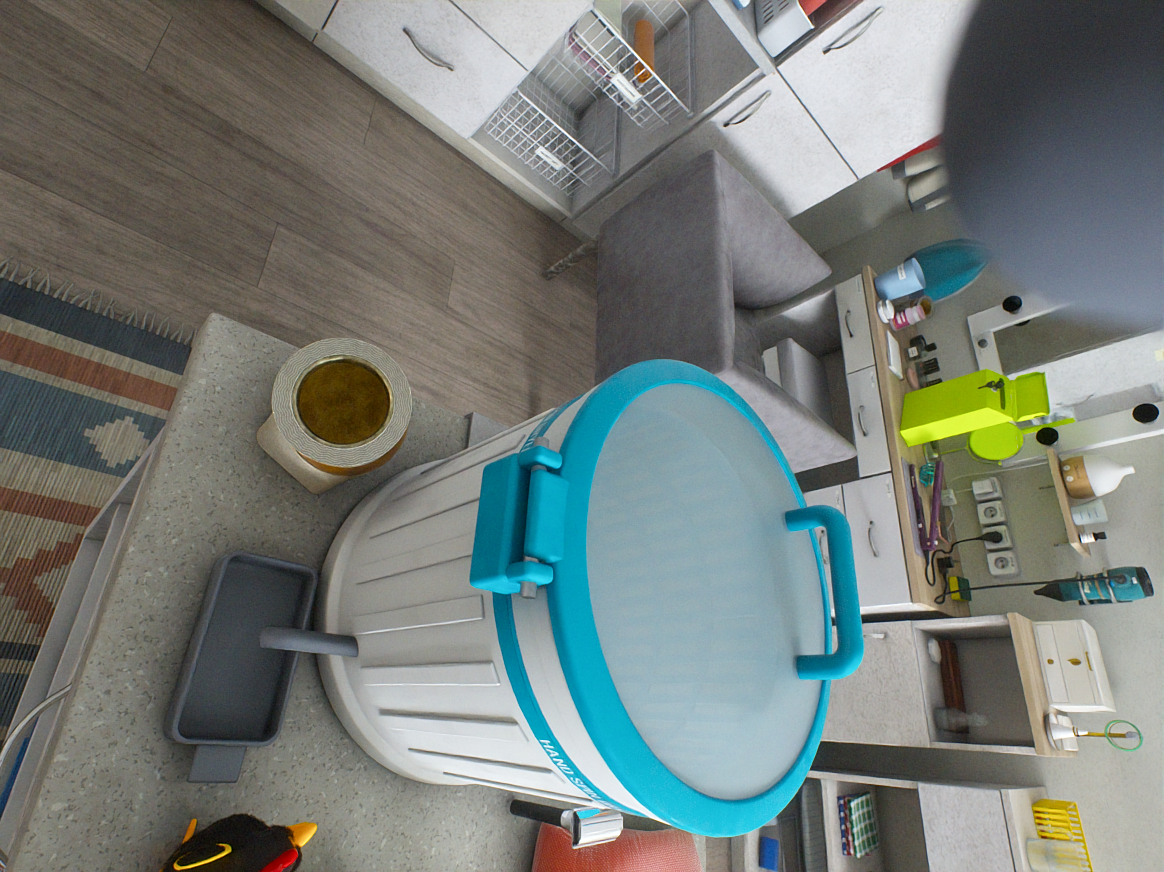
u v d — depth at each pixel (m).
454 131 1.931
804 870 2.173
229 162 1.450
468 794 0.503
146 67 1.372
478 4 1.531
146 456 0.647
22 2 1.235
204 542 0.418
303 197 1.562
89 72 1.288
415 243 1.776
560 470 0.286
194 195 1.374
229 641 0.411
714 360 1.409
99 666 0.364
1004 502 2.078
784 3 1.535
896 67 1.612
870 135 1.797
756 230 1.777
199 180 1.391
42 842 0.330
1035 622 1.757
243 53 1.547
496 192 2.073
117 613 0.376
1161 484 1.801
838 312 2.297
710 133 1.821
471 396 1.778
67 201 1.202
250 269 1.420
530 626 0.283
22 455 1.057
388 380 0.417
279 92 1.591
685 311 1.513
